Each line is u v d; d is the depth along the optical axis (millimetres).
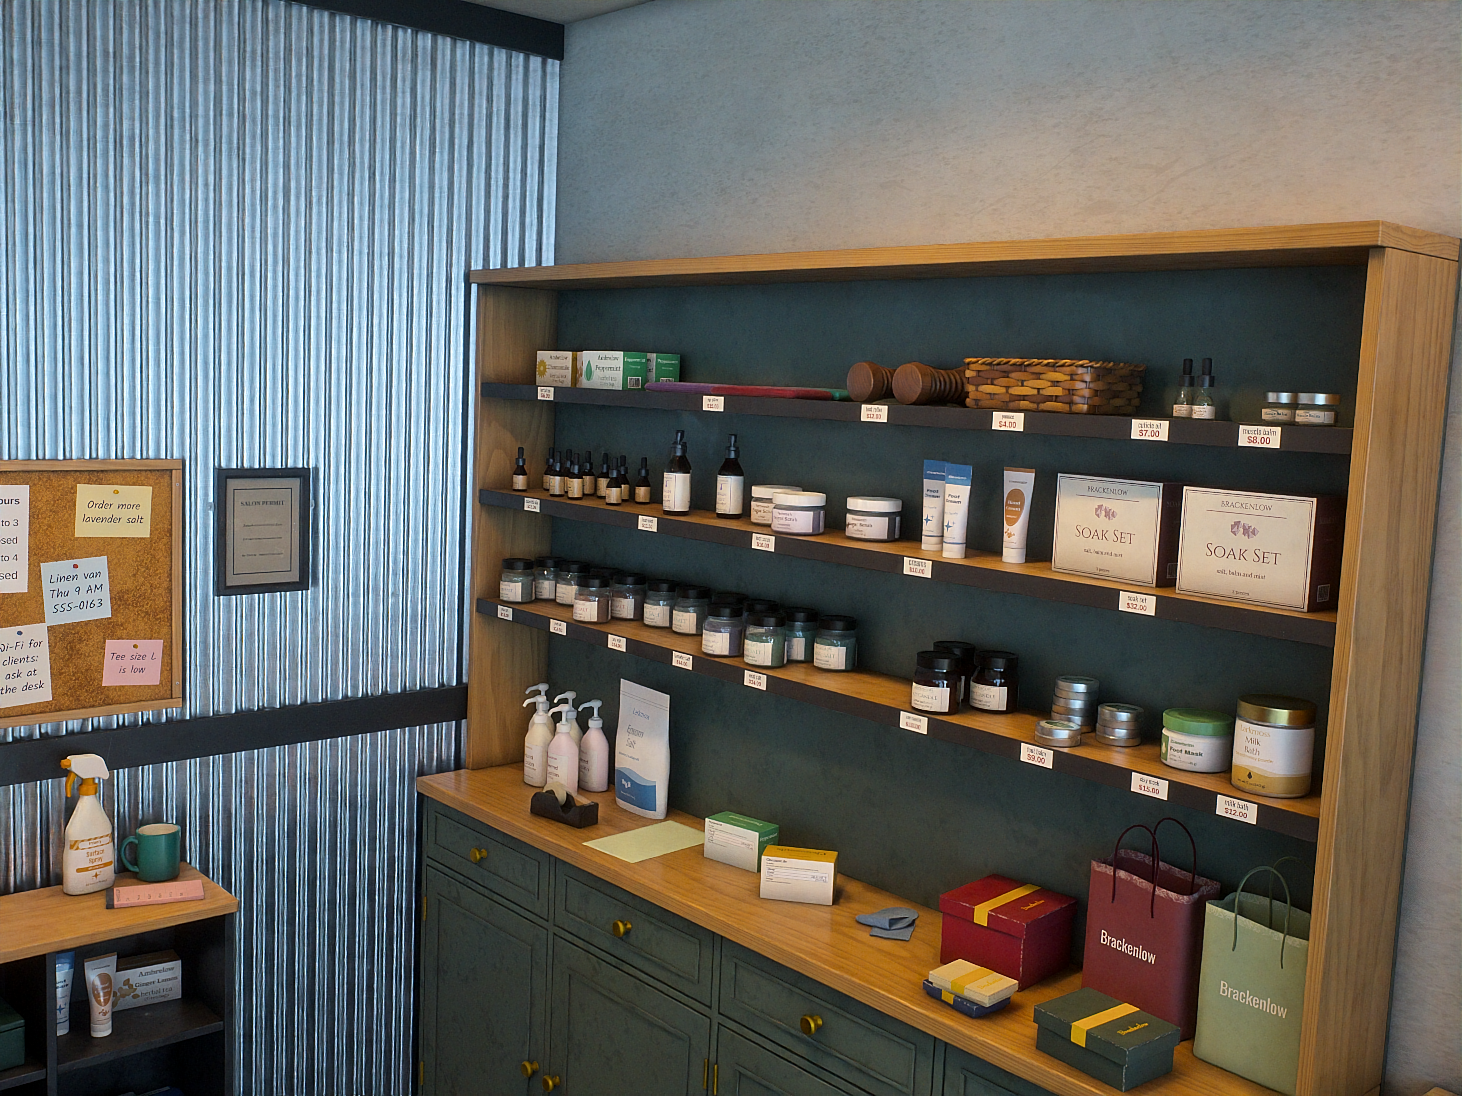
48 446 2709
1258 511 1916
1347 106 1977
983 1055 2056
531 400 3320
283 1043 3166
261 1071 3139
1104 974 2158
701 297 2962
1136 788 2005
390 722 3215
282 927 3133
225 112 2861
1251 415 2072
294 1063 3172
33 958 2575
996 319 2404
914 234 2565
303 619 3076
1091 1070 1954
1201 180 2145
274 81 2916
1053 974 2290
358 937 3242
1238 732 1940
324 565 3092
